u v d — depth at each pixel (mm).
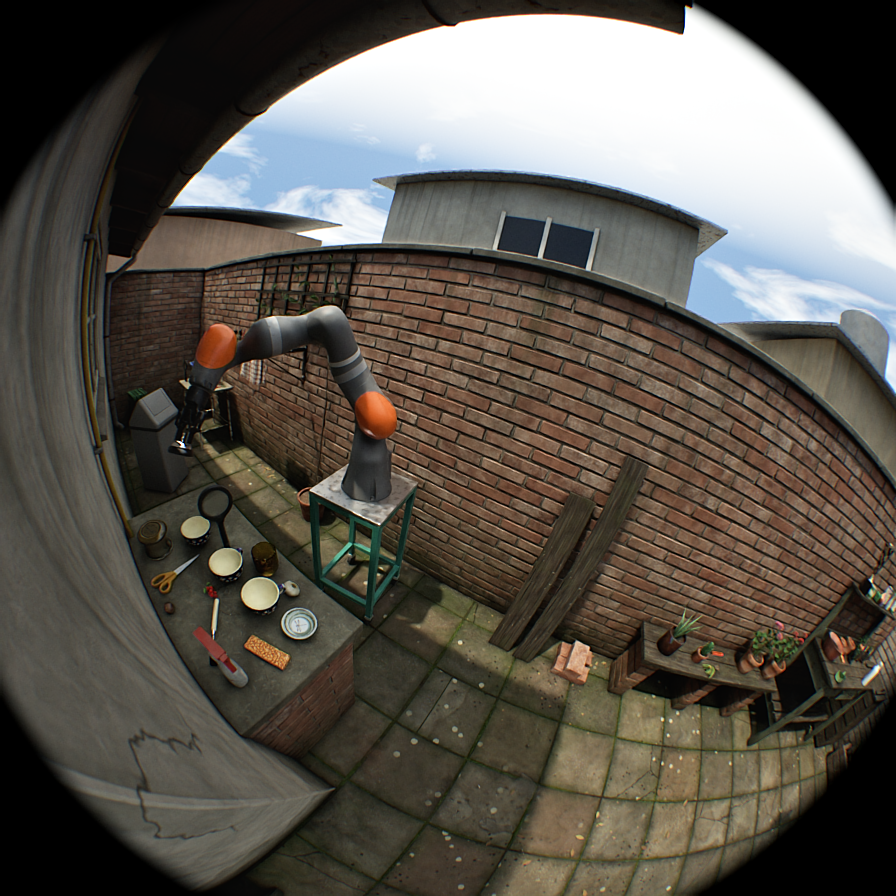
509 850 383
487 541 1634
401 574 1901
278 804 148
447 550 1798
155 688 141
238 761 177
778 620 801
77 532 147
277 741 473
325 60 168
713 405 901
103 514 337
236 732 313
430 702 1129
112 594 189
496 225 2617
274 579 722
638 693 1191
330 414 1935
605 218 2080
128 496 1517
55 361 140
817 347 1090
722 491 954
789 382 655
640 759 754
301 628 610
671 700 1086
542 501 1418
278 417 2275
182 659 389
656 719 985
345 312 1631
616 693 1200
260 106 271
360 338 1634
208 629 496
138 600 329
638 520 1200
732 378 820
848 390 805
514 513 1504
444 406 1512
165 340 2435
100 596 143
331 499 1190
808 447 643
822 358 1028
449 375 1450
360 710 1005
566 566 1444
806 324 1105
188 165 432
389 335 1539
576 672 1276
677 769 603
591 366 1127
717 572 1027
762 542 857
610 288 975
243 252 3387
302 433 2166
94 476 353
